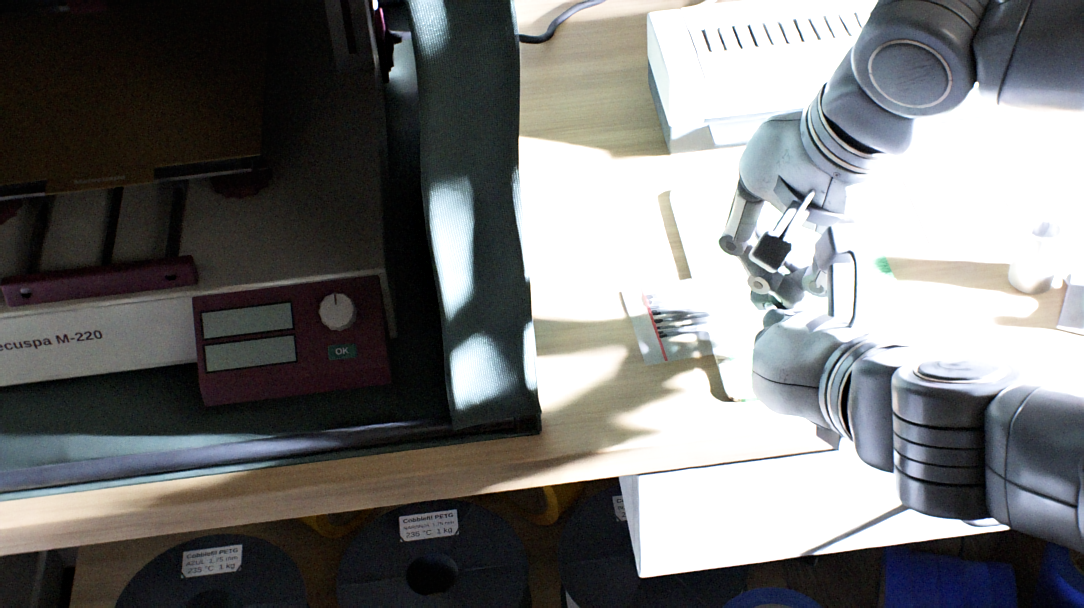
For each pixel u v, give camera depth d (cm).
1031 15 68.4
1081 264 100.1
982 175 108.2
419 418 92.5
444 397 93.8
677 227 105.6
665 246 104.1
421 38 70.8
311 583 157.7
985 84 70.2
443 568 153.1
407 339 98.0
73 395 95.7
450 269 80.7
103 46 106.8
